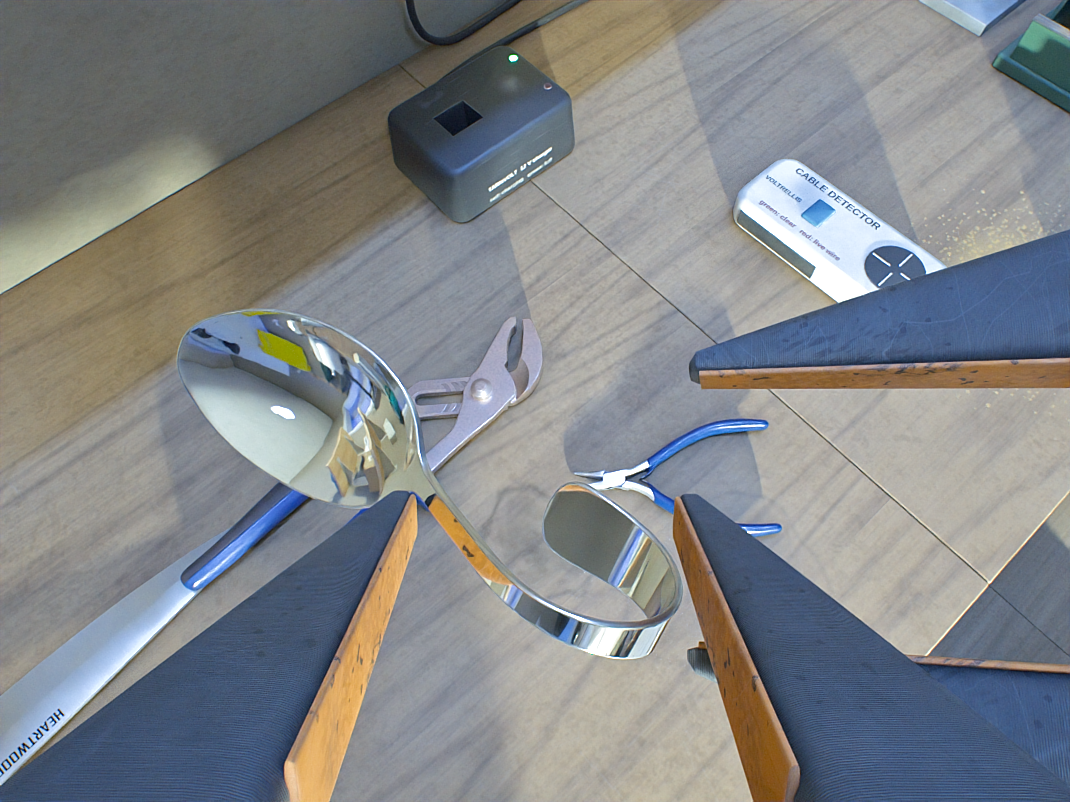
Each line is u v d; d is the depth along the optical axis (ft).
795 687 0.312
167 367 1.728
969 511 1.553
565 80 2.126
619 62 2.156
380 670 1.429
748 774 0.324
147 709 0.292
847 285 1.715
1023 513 1.550
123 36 1.615
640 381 1.697
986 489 1.574
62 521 1.568
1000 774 0.263
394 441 0.559
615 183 1.956
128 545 1.543
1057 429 1.633
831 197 1.818
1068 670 0.395
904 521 1.546
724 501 1.570
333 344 0.559
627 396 1.681
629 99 2.090
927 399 1.668
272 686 0.307
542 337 1.752
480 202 1.875
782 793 0.278
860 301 0.483
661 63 2.152
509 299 1.800
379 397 0.561
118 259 1.867
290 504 1.525
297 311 1.792
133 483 1.603
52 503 1.586
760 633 0.352
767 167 1.974
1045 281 0.454
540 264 1.844
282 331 0.567
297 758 0.274
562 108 1.854
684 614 1.468
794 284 1.809
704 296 1.797
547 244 1.871
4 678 1.431
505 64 1.914
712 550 0.437
